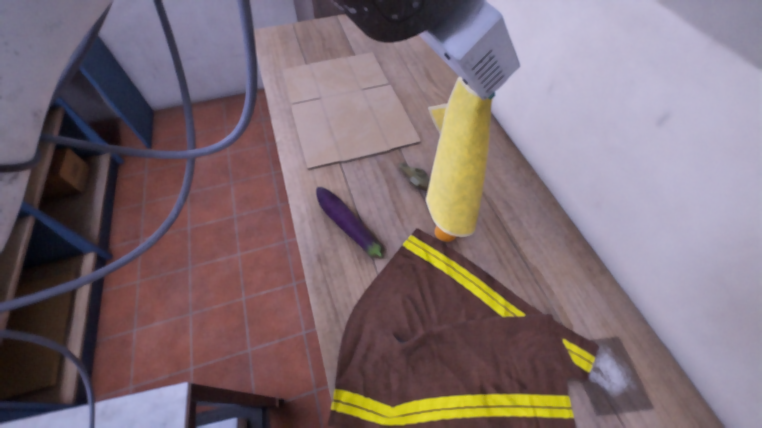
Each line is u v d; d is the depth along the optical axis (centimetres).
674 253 54.4
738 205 44.4
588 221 70.3
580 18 59.7
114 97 181.2
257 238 174.3
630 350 59.9
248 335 148.1
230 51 210.7
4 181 20.4
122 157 205.0
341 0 18.6
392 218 75.0
